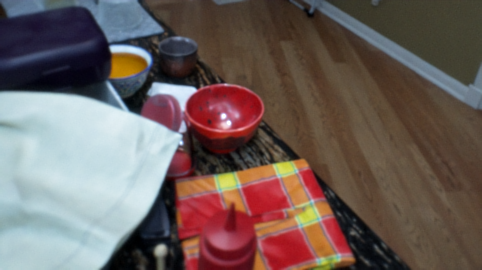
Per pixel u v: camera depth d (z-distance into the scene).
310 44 3.077
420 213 1.911
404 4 2.958
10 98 0.600
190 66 0.903
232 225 0.416
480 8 2.546
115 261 0.564
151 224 0.602
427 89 2.790
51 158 0.566
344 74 2.801
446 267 1.698
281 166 0.726
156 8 3.210
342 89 2.651
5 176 0.530
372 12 3.193
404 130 2.395
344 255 0.602
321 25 3.362
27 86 0.622
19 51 0.623
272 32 3.149
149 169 0.592
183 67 0.891
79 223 0.493
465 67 2.698
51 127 0.575
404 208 1.922
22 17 0.701
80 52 0.648
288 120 2.326
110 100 0.691
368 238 0.650
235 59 2.768
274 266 0.574
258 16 3.339
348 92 2.633
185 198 0.654
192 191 0.666
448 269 1.692
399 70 2.945
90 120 0.590
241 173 0.703
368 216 1.856
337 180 2.007
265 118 2.313
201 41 2.898
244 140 0.727
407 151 2.250
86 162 0.571
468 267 1.712
